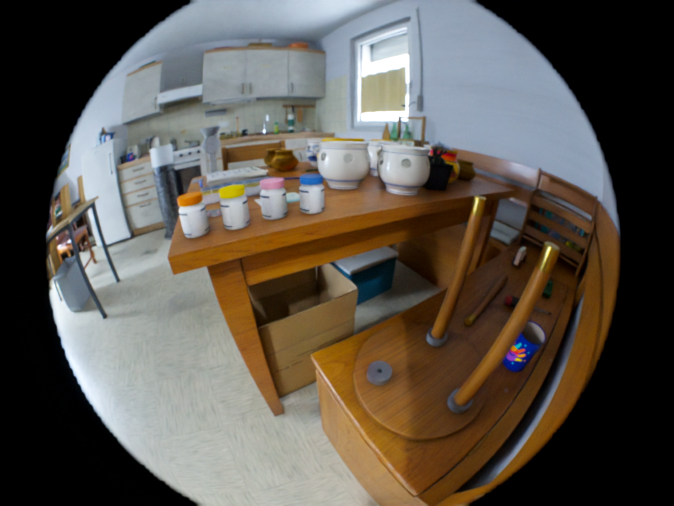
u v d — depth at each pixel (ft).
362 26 5.697
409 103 5.752
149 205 6.837
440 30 3.588
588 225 1.901
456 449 0.873
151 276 4.848
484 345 1.559
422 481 0.731
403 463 0.863
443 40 3.717
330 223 1.325
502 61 2.761
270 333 2.013
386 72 6.092
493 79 3.231
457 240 3.998
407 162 2.014
